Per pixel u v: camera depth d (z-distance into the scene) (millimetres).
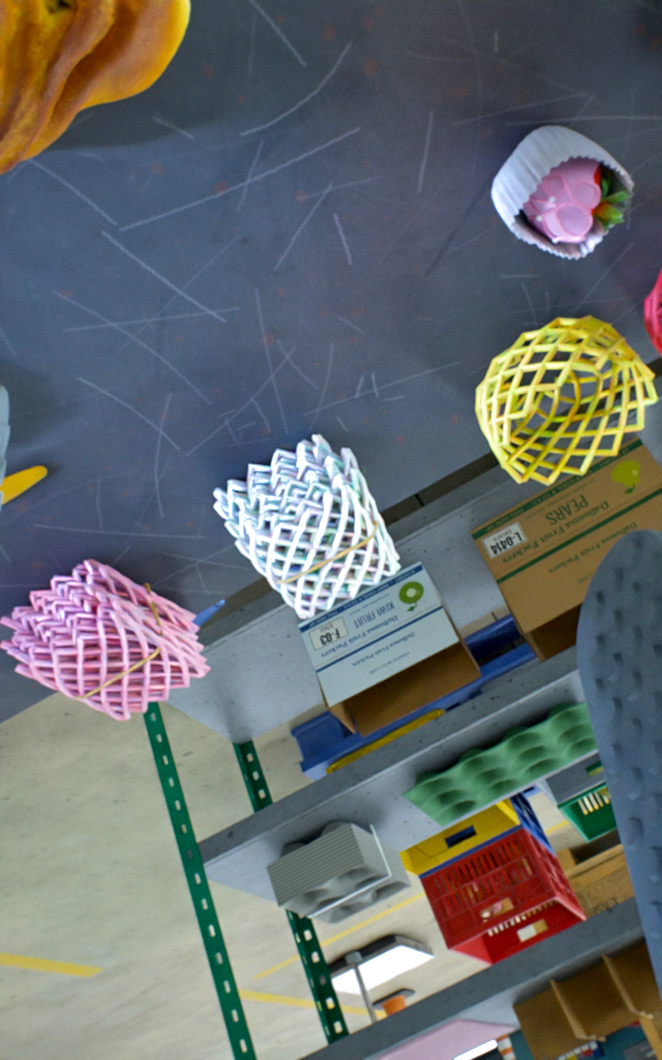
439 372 631
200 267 506
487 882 3249
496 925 3098
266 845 1946
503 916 3102
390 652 2082
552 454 2034
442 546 2150
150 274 498
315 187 493
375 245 534
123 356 532
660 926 87
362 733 2246
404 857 3167
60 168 439
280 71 440
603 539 2010
